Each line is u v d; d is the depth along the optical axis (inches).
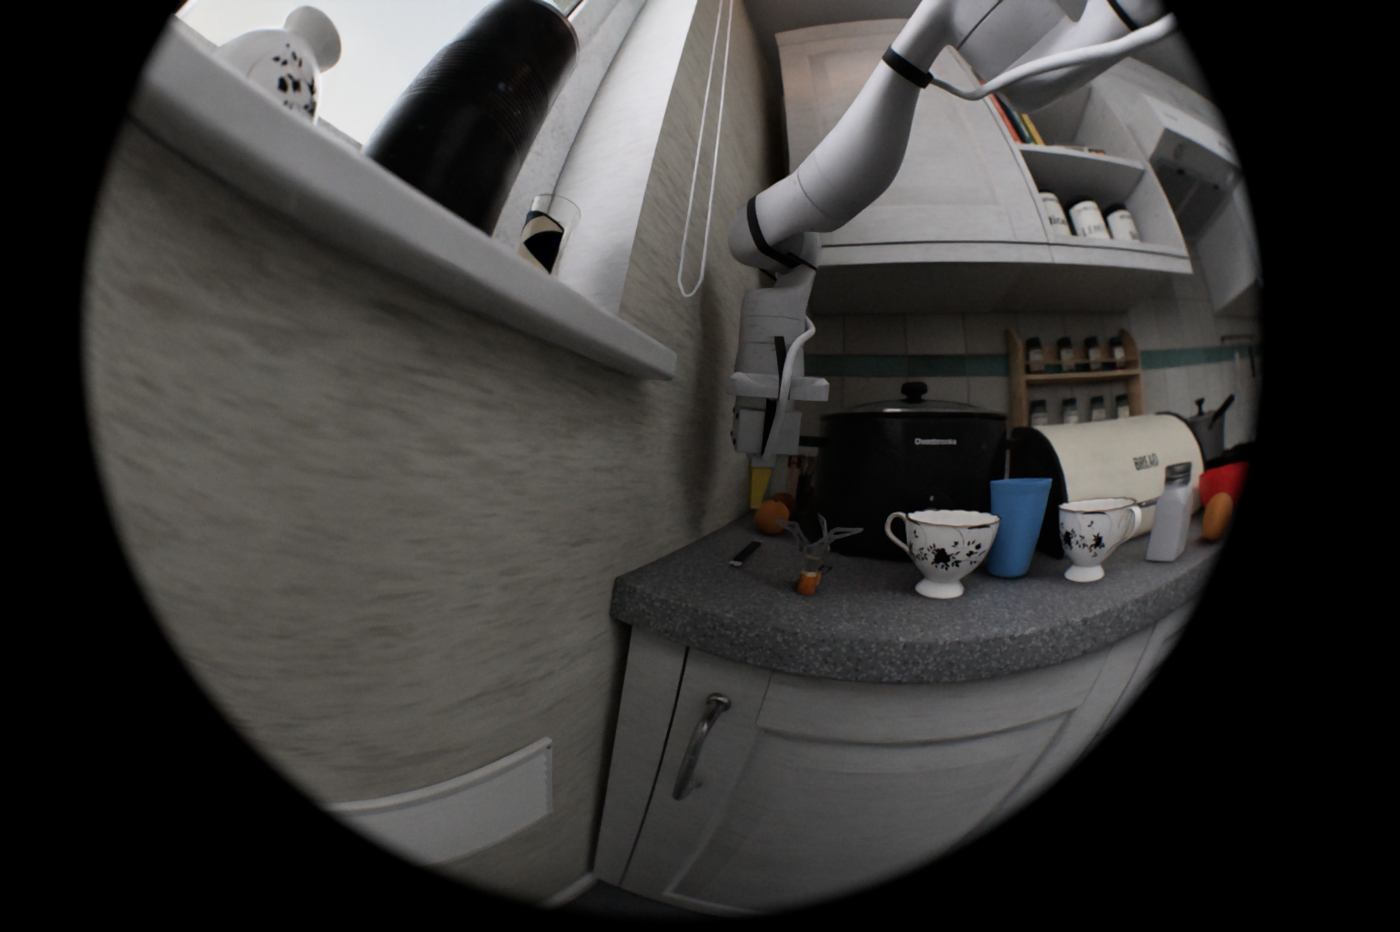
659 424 12.52
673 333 13.53
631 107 14.34
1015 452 13.69
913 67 6.07
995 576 7.70
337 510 3.45
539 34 6.71
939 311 26.83
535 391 7.59
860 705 5.32
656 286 12.42
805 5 29.37
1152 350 12.17
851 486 14.42
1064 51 2.36
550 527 7.66
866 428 14.80
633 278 11.15
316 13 2.23
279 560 2.24
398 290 4.80
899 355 27.81
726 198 19.46
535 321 6.23
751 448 12.86
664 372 10.13
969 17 3.87
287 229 2.94
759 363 13.14
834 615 7.55
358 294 4.15
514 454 6.95
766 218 12.68
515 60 6.26
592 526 9.06
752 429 12.93
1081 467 8.22
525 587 6.67
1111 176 11.90
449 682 4.12
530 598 6.74
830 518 14.85
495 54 5.88
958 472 11.69
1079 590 3.84
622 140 13.57
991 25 3.55
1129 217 11.26
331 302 3.73
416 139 4.85
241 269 2.31
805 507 24.34
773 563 12.54
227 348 2.14
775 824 3.33
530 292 5.86
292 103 2.51
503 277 5.34
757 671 7.13
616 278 10.92
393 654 3.37
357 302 4.14
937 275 21.52
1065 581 4.87
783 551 14.28
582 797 5.62
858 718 5.10
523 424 7.23
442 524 5.18
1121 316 15.56
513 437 6.96
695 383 15.31
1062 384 18.70
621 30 18.17
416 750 2.41
